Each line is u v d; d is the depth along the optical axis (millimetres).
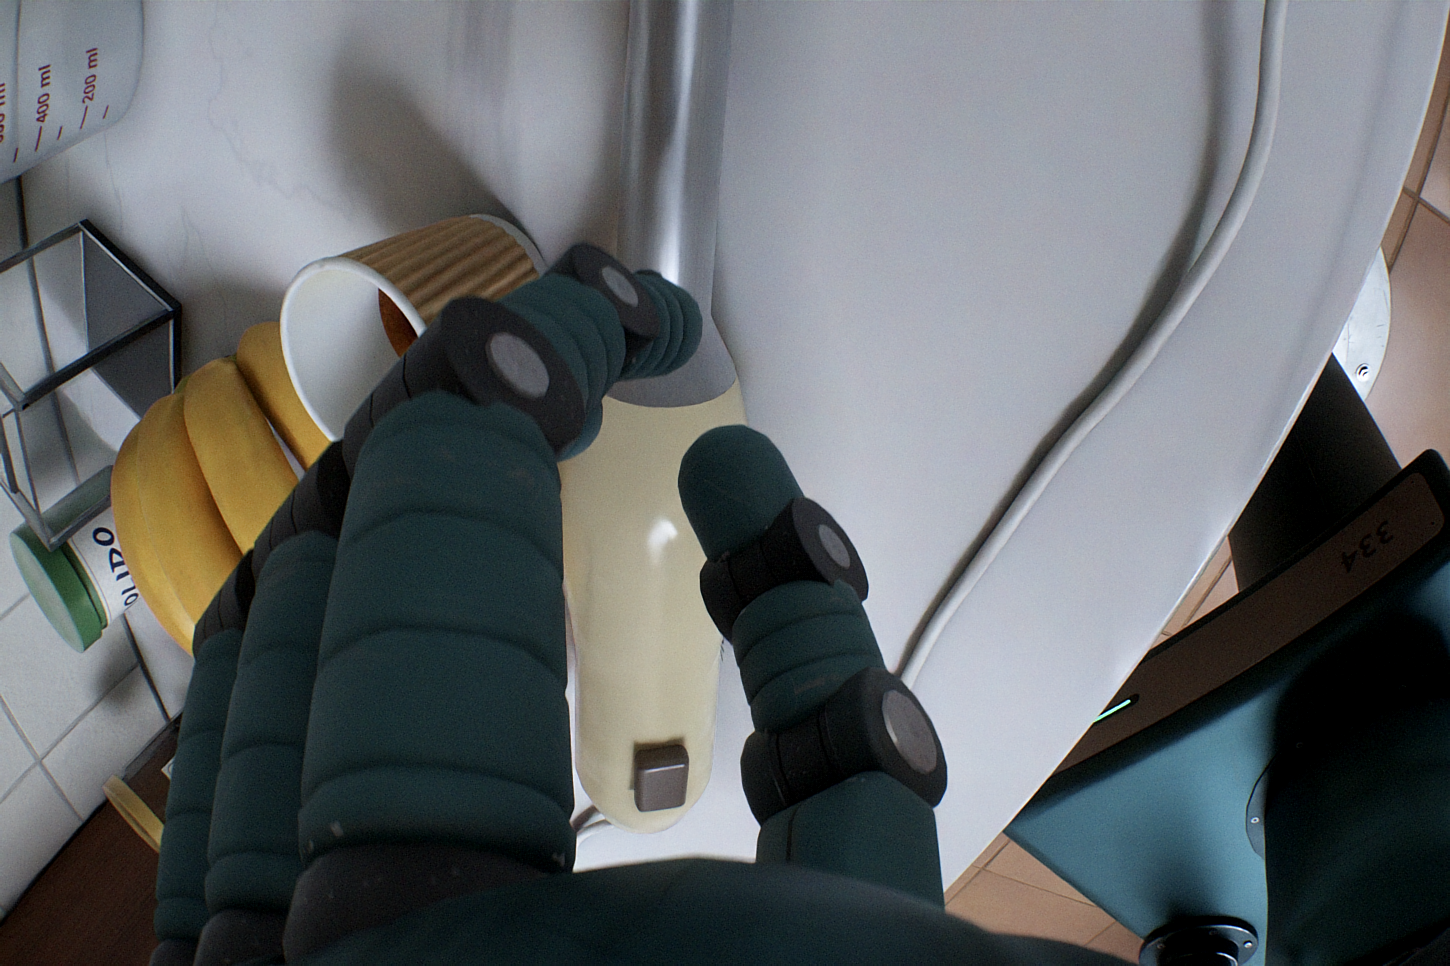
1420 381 872
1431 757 253
